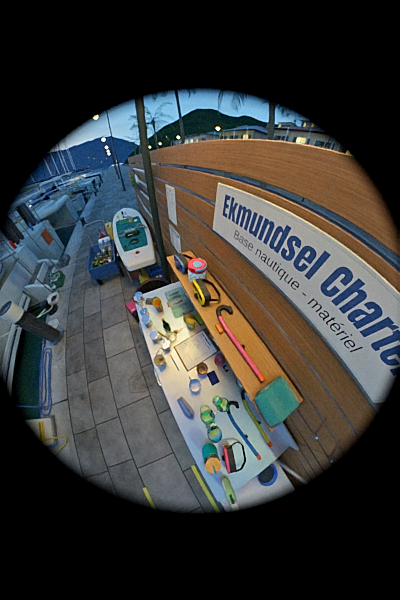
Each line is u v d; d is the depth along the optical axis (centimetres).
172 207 103.7
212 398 80.3
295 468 65.2
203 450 57.5
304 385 44.8
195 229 84.1
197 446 62.8
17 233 141.0
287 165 24.1
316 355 36.9
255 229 41.8
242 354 57.4
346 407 28.5
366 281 19.2
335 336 28.8
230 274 68.5
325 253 25.4
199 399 79.7
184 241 111.0
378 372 19.2
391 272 14.9
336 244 22.5
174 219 110.6
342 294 24.7
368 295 19.4
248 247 48.3
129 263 176.4
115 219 273.9
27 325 121.9
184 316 108.5
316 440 42.8
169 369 90.3
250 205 39.1
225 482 47.3
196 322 113.6
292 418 57.0
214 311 72.1
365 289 19.7
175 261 92.0
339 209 19.6
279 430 67.0
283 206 30.6
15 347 181.8
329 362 32.8
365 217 16.0
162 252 178.1
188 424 70.3
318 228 25.1
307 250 29.2
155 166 102.4
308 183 22.4
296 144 19.6
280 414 40.4
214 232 67.9
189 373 89.4
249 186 36.8
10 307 99.3
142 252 191.7
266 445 62.2
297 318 40.5
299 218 27.7
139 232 230.3
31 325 127.1
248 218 42.4
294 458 63.7
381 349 18.4
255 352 59.5
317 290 30.5
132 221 262.6
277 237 35.8
